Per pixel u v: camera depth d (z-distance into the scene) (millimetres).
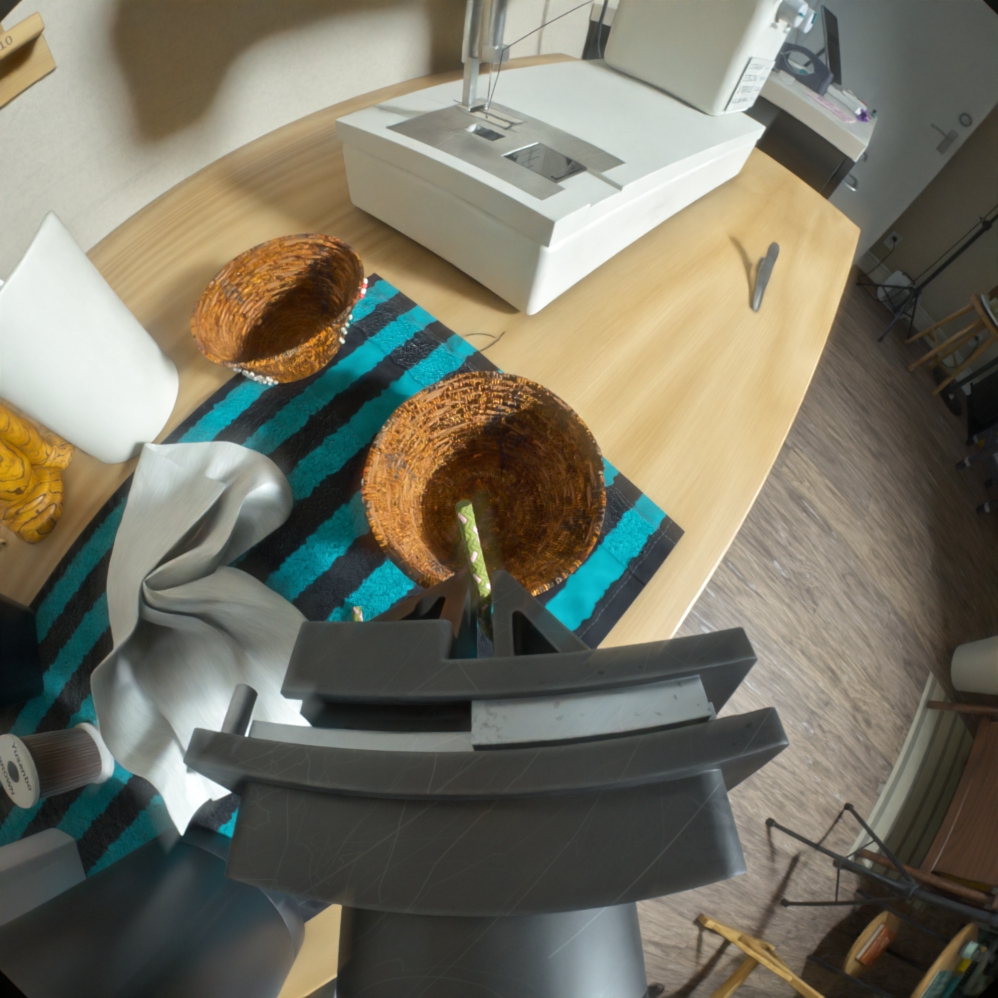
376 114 184
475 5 113
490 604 118
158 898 69
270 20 183
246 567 168
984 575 1212
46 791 80
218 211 244
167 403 184
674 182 225
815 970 615
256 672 149
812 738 923
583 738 60
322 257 188
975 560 1227
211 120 233
